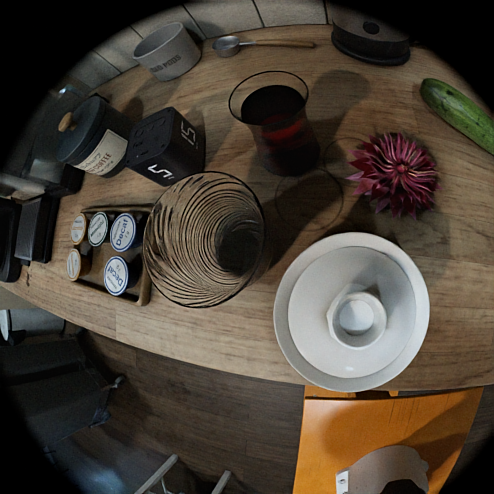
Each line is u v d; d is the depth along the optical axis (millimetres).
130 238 235
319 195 219
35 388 797
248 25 234
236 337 236
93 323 290
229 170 242
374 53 180
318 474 351
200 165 239
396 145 185
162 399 1298
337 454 345
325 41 217
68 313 309
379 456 309
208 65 259
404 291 137
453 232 185
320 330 145
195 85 261
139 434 1358
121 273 237
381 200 196
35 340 1775
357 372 144
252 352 231
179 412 1267
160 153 190
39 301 343
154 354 1311
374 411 335
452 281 185
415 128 193
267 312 229
